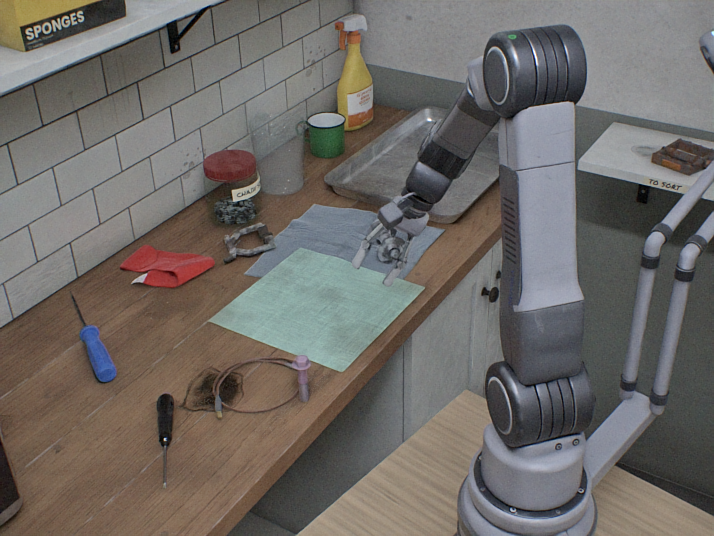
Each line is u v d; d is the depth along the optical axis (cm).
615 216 214.2
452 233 179.8
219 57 186.3
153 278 167.4
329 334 152.9
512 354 97.1
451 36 214.5
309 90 217.9
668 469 242.2
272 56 201.7
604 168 185.4
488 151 209.1
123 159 170.7
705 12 181.7
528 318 92.4
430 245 176.0
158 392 141.9
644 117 198.9
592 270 224.8
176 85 177.5
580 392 97.5
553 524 102.6
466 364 196.9
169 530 118.9
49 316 159.5
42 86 150.0
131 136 170.8
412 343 165.6
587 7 193.9
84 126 160.2
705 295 211.7
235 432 134.0
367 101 220.2
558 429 98.2
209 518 120.4
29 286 159.4
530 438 97.8
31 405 140.0
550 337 93.7
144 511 121.7
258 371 145.6
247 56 194.1
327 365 146.1
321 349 149.5
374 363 148.6
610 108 202.1
